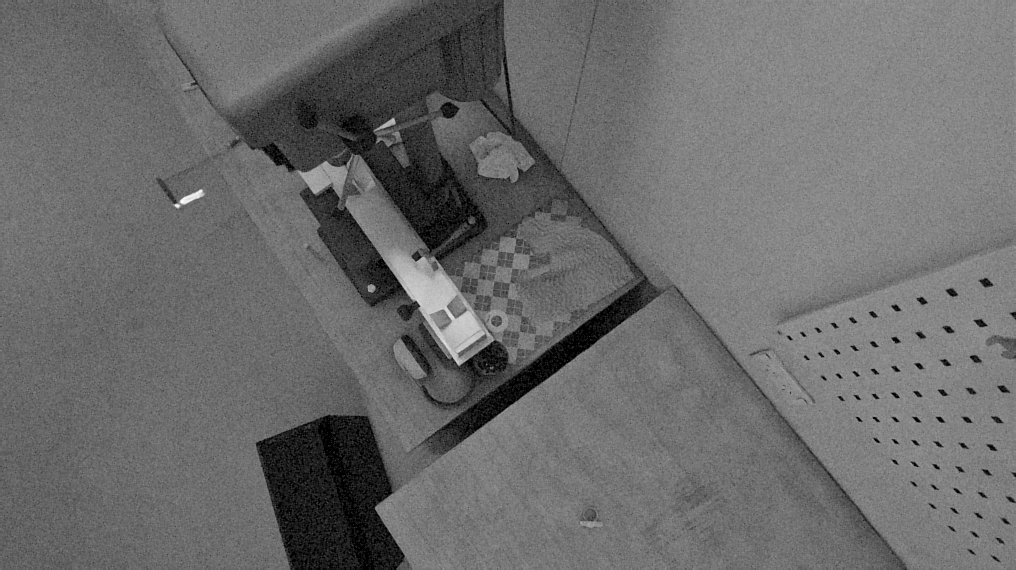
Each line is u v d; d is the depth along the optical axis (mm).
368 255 1003
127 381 1957
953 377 586
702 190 822
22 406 1937
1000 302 484
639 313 1097
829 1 476
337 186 1009
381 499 1694
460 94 823
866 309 638
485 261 1220
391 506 1016
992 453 606
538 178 1268
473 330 951
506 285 1208
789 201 674
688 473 1030
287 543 1379
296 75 542
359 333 1188
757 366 1022
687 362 1075
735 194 758
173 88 1318
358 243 1008
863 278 646
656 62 730
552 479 1027
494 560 996
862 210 585
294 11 547
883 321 626
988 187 456
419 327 1124
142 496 1872
